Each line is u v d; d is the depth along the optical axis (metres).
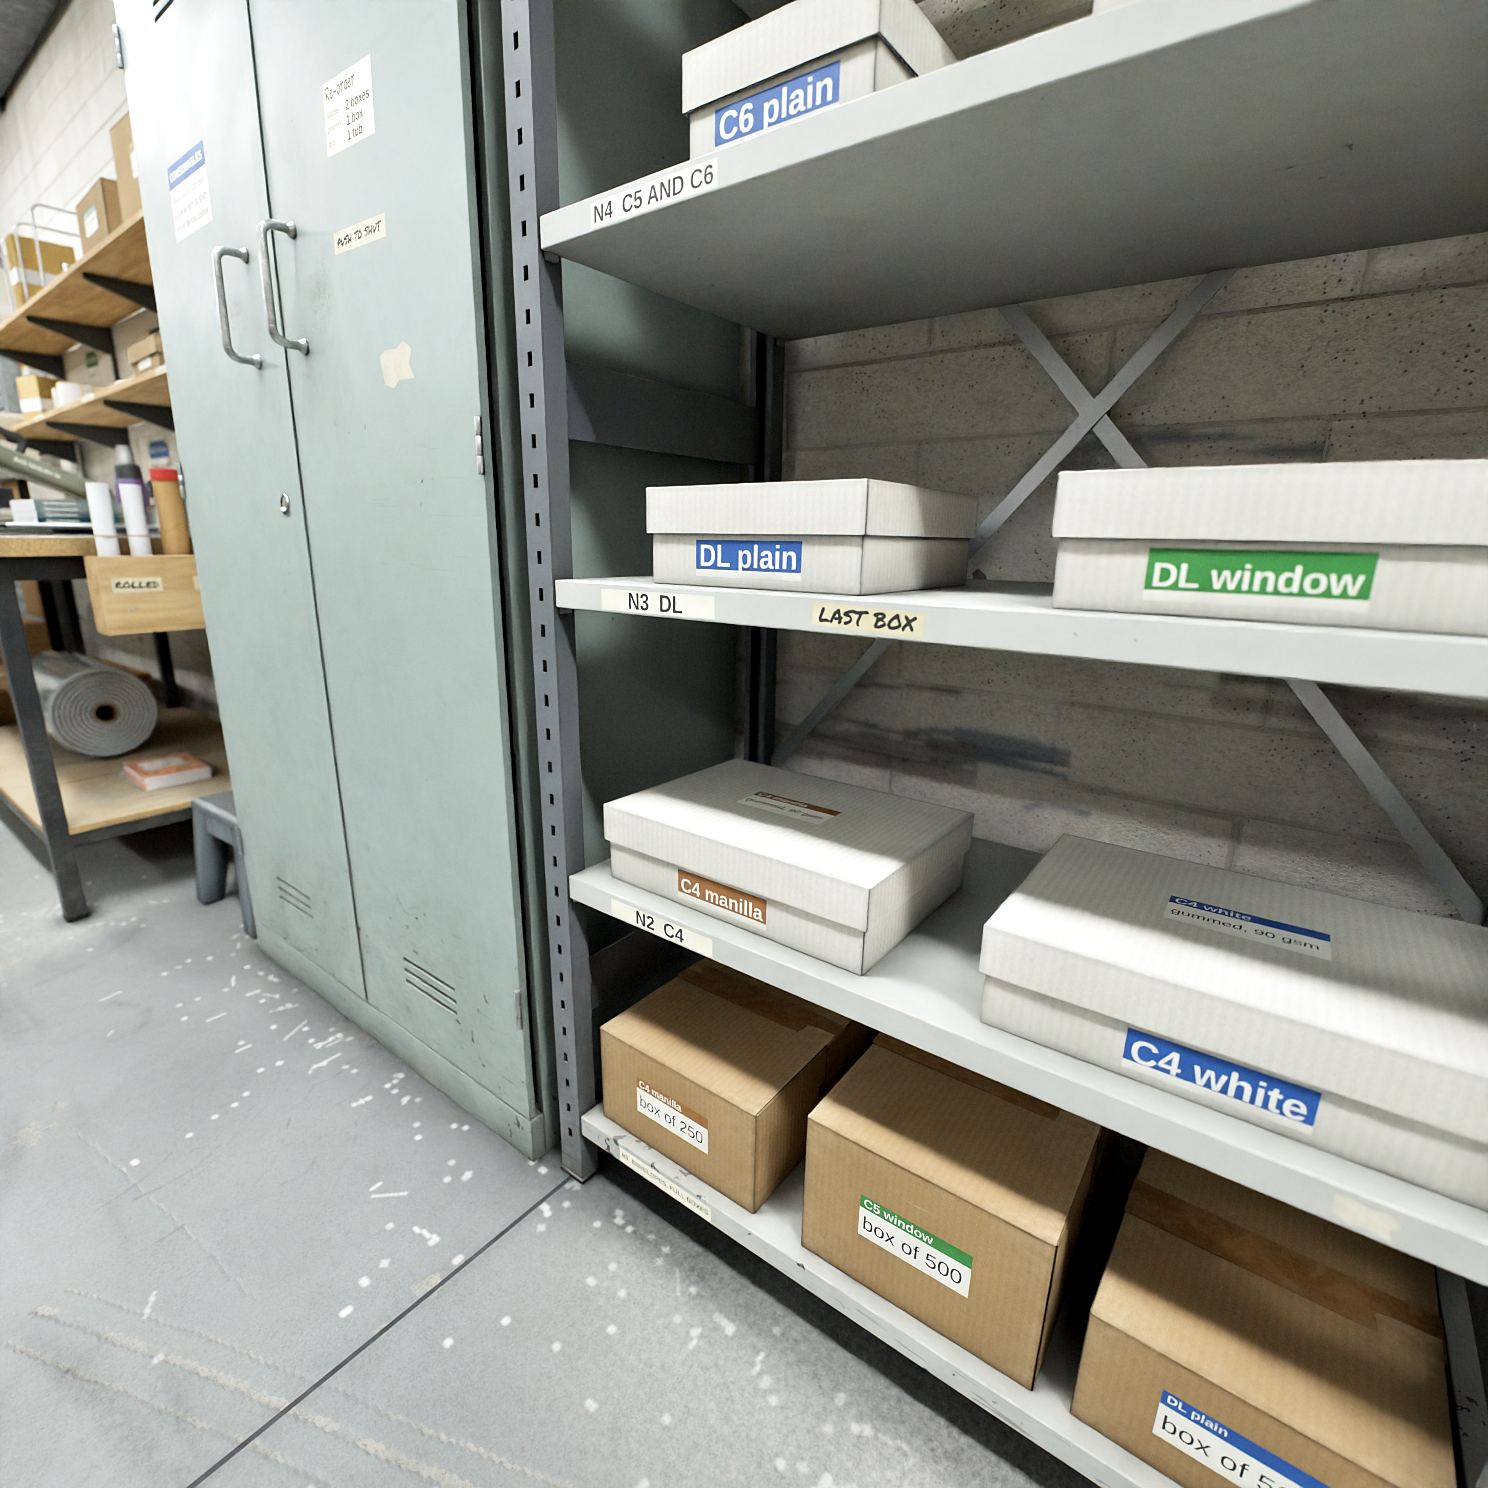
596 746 1.019
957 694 1.052
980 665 1.025
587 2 0.816
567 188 0.838
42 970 1.491
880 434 1.045
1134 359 0.813
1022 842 1.037
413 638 0.972
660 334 0.986
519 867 1.232
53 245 2.579
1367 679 0.417
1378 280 0.711
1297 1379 0.566
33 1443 0.704
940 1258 0.701
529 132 0.710
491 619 0.862
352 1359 0.792
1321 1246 0.678
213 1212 0.963
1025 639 0.528
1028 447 0.933
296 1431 0.724
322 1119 1.126
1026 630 0.526
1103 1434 0.636
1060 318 0.883
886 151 0.537
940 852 0.799
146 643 3.206
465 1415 0.743
